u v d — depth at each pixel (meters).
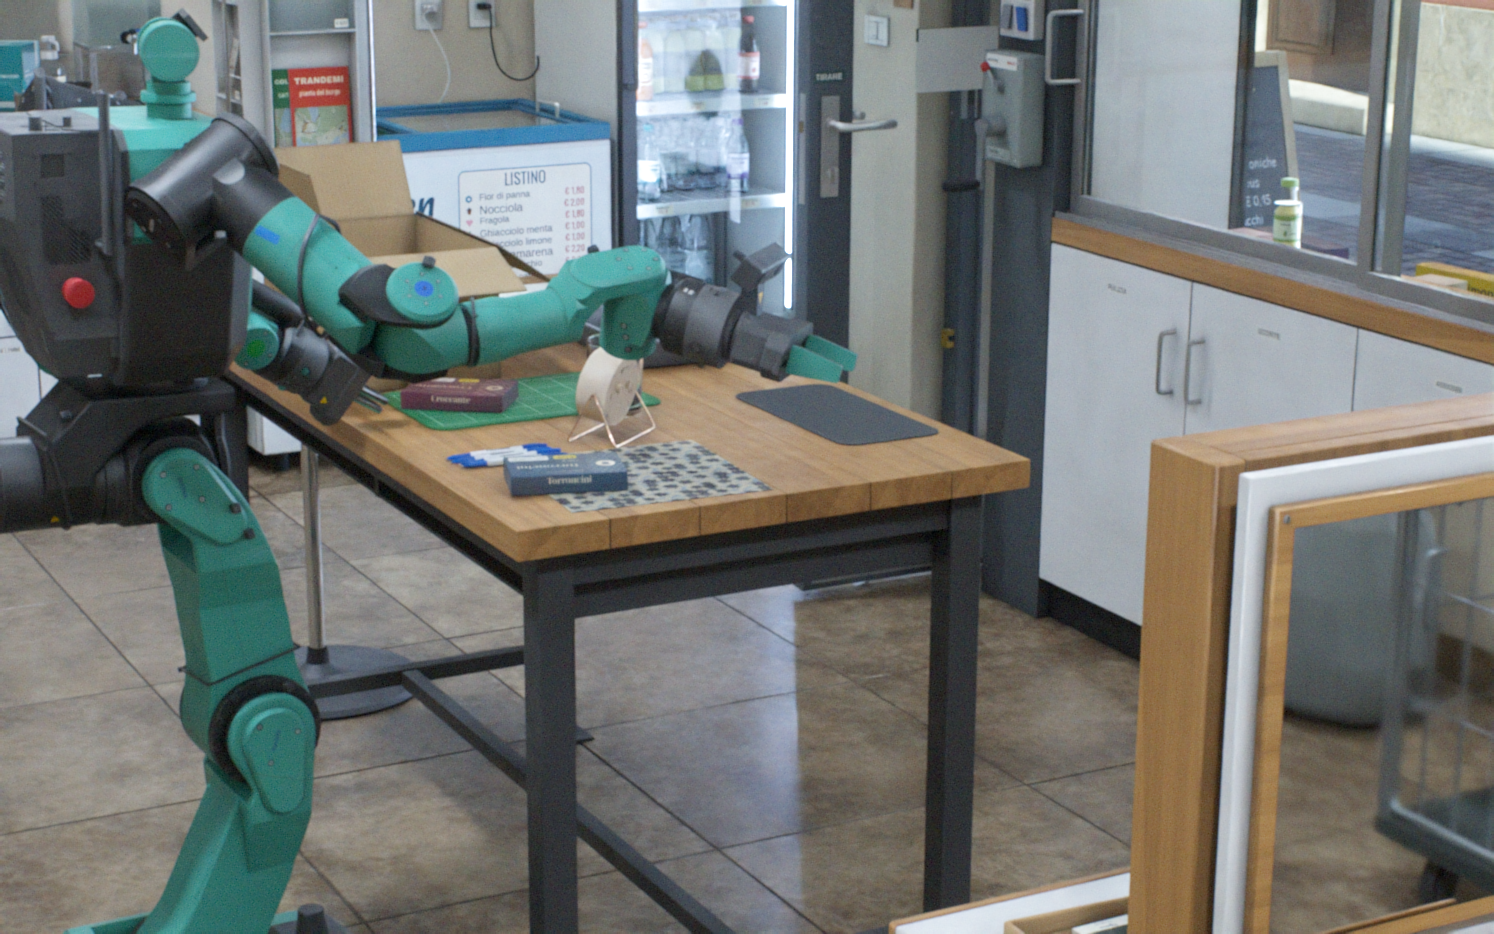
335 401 3.584
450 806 4.600
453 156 6.716
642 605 3.388
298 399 3.878
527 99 7.450
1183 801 1.768
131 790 4.665
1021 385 5.562
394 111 7.180
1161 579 1.759
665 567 3.349
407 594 5.766
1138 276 5.144
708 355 2.905
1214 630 1.723
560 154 6.856
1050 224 5.391
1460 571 1.751
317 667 5.162
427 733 4.945
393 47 7.224
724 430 3.656
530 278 4.721
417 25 7.234
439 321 2.796
